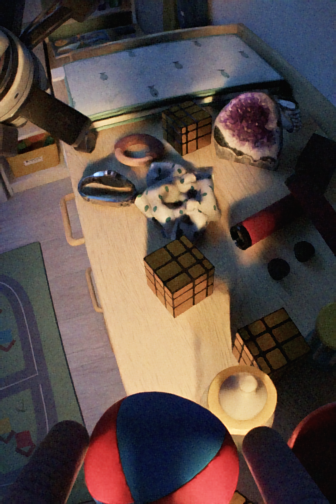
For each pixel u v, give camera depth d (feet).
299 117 2.126
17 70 0.732
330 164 1.819
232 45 2.584
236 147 2.010
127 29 5.764
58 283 5.105
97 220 1.872
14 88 0.743
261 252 1.743
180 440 0.456
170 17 4.054
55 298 4.979
